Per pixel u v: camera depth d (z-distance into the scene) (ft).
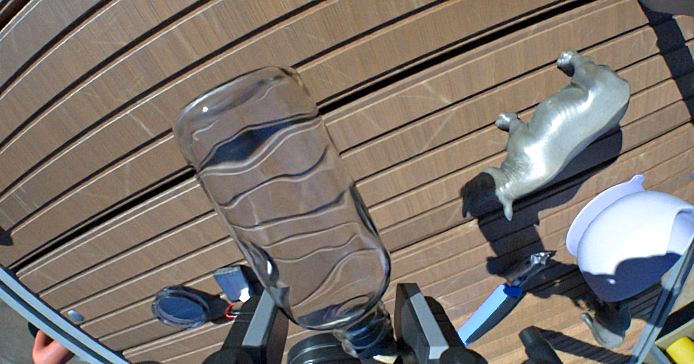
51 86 0.526
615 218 0.788
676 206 0.703
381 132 0.683
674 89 0.719
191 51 0.542
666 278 1.282
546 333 1.319
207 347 1.036
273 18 0.534
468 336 1.102
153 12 0.496
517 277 0.948
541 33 0.607
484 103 0.677
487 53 0.624
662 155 0.840
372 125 0.671
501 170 0.644
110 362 1.070
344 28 0.559
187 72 0.566
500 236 0.926
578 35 0.616
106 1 0.476
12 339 3.777
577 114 0.537
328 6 0.535
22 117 0.543
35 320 0.865
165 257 0.790
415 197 0.792
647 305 1.382
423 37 0.586
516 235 0.925
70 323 0.892
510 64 0.635
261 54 0.564
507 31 0.642
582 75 0.545
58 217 0.681
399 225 0.840
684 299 6.028
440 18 0.570
